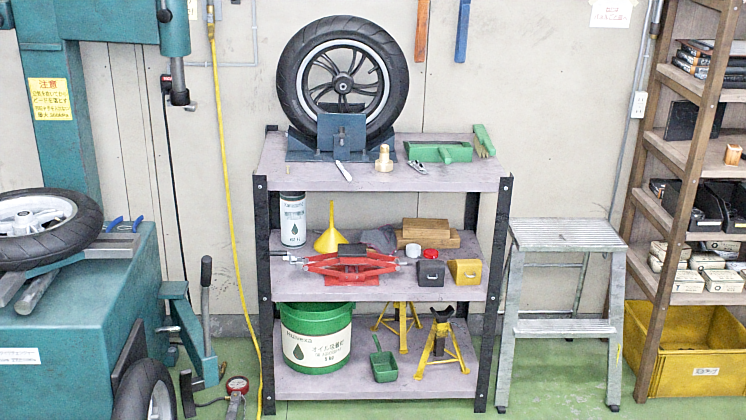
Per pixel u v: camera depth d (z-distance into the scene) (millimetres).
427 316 2730
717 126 2324
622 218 2571
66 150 2226
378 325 2669
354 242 2421
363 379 2380
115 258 2128
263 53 2273
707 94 1989
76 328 1811
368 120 2181
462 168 2116
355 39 2065
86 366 1861
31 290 1835
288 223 2363
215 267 2597
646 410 2415
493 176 2066
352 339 2584
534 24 2277
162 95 2206
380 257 2243
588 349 2722
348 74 2134
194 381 2128
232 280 2624
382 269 2204
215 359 2127
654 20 2256
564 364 2633
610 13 2273
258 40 2255
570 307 2751
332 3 2218
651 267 2440
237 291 2645
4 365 1847
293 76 2104
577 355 2685
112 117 2338
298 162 2121
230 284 2631
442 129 2414
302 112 2154
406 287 2198
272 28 2241
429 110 2382
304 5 2216
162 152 2398
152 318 2323
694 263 2417
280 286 2182
